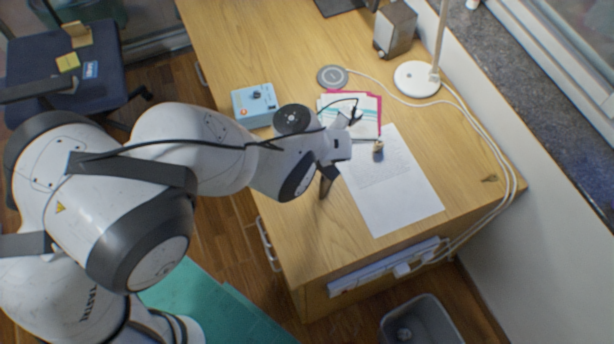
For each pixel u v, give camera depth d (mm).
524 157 1146
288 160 744
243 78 1327
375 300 1733
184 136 445
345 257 1056
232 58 1366
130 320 627
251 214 1913
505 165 1176
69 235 383
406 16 1231
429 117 1253
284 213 1112
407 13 1236
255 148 569
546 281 1248
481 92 1220
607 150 1001
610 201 939
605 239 982
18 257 410
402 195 1134
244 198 1951
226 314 991
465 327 1681
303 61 1358
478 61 1137
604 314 1071
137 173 411
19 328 1687
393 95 1292
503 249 1406
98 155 398
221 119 508
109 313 505
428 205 1120
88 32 1751
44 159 400
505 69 1120
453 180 1155
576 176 969
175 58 2354
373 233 1084
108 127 2140
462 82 1290
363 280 1175
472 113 1259
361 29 1423
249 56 1369
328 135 871
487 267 1550
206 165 470
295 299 1427
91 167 396
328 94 1280
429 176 1161
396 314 1558
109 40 1760
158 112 456
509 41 1167
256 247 1841
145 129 451
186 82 2273
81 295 440
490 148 1202
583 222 1028
